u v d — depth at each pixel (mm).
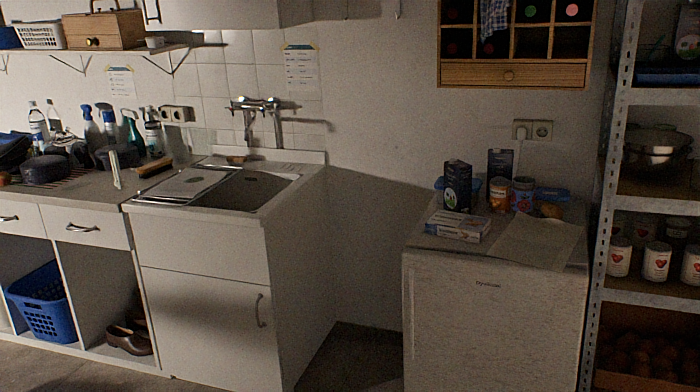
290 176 2327
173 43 2398
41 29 2581
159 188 2182
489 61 1761
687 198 1591
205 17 2017
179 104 2567
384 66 2164
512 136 2048
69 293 2450
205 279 2116
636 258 1918
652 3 1785
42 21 2586
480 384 1808
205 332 2224
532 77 1733
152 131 2545
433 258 1699
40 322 2755
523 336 1688
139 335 2555
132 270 2810
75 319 2502
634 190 1664
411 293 1719
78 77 2715
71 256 2442
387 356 2566
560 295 1597
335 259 2584
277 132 2421
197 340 2257
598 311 1791
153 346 2382
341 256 2566
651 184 1702
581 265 1610
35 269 2768
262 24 1950
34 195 2223
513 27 1699
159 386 2455
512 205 1931
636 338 2055
